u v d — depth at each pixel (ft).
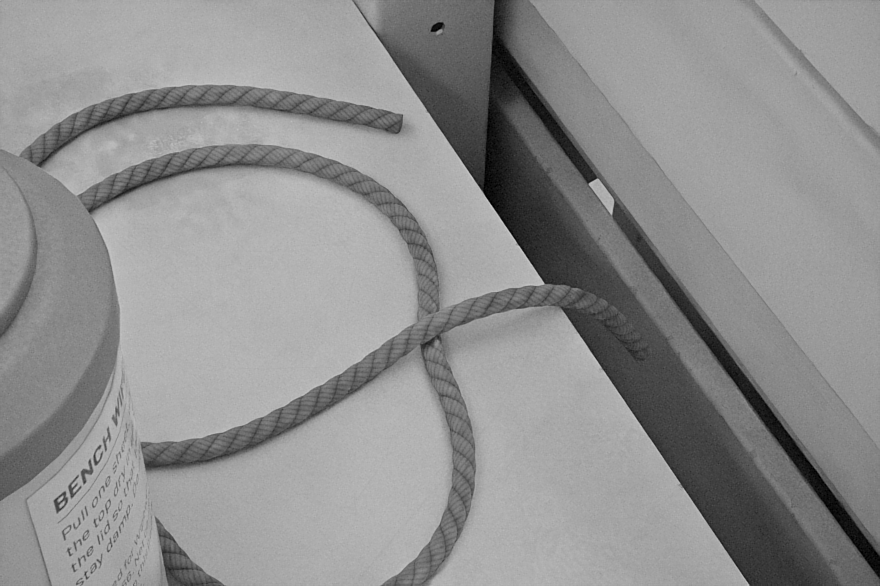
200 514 1.711
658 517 1.719
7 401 1.149
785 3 1.613
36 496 1.208
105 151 2.042
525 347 1.859
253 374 1.827
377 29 2.201
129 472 1.352
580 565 1.680
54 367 1.175
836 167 1.651
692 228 2.019
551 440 1.778
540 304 1.866
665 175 2.041
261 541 1.691
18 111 2.084
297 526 1.704
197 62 2.148
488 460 1.760
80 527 1.283
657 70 1.934
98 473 1.277
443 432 1.782
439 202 1.998
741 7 1.723
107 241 1.948
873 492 1.824
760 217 1.823
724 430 2.150
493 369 1.838
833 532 2.029
